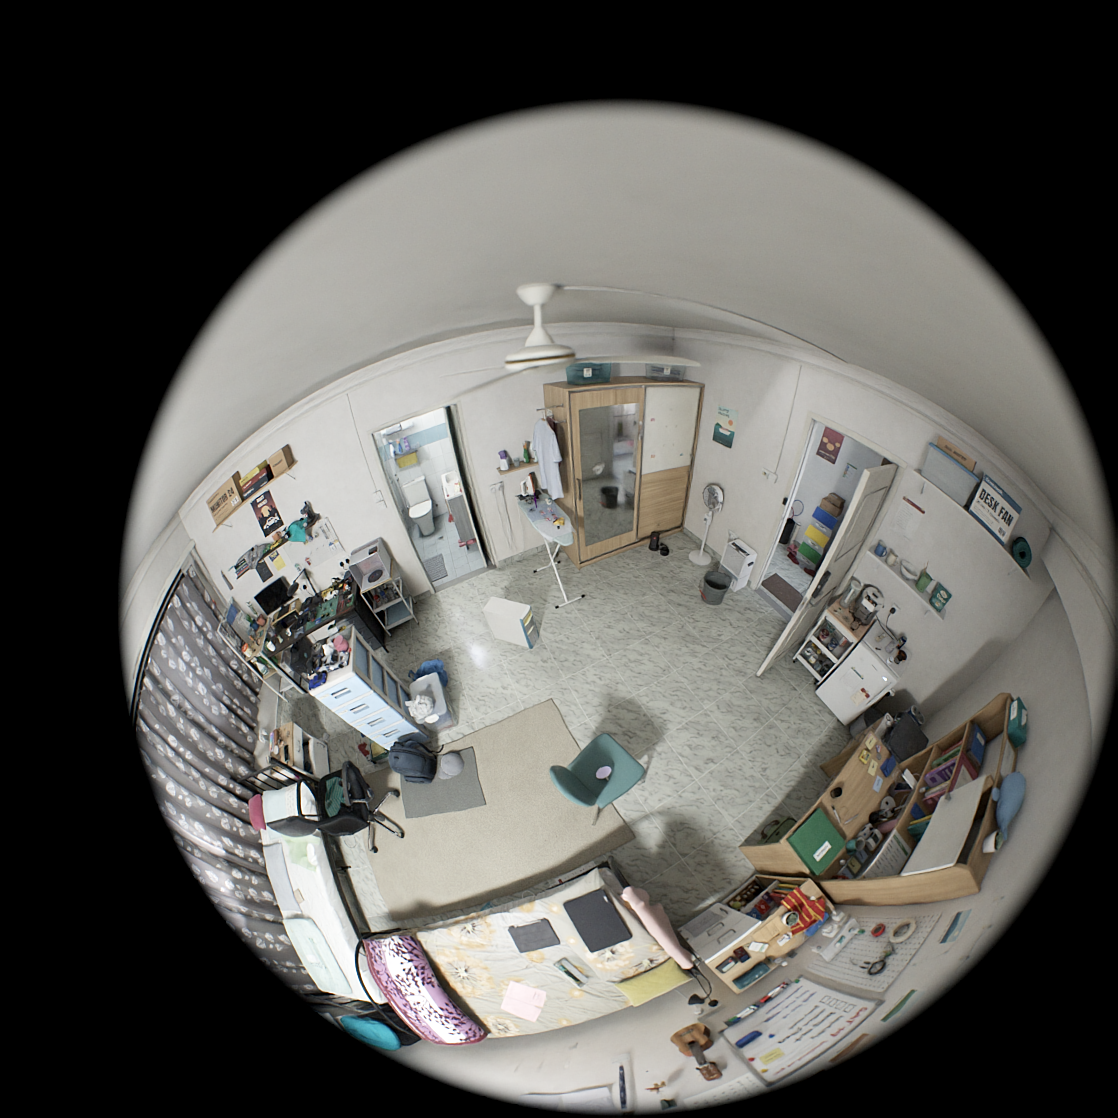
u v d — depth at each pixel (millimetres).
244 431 597
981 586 1161
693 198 109
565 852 1731
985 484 815
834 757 1930
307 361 380
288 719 2003
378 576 2515
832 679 2315
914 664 1881
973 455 913
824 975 384
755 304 623
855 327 444
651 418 2800
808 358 1674
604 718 2468
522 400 2520
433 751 2054
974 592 1230
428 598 3315
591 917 1065
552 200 117
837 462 3034
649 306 1055
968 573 1251
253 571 1619
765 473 2659
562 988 762
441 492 4368
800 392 1949
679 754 2265
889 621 2047
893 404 1314
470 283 392
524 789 2031
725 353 2337
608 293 749
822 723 2375
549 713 2471
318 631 2567
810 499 3640
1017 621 873
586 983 803
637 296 799
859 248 92
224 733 915
